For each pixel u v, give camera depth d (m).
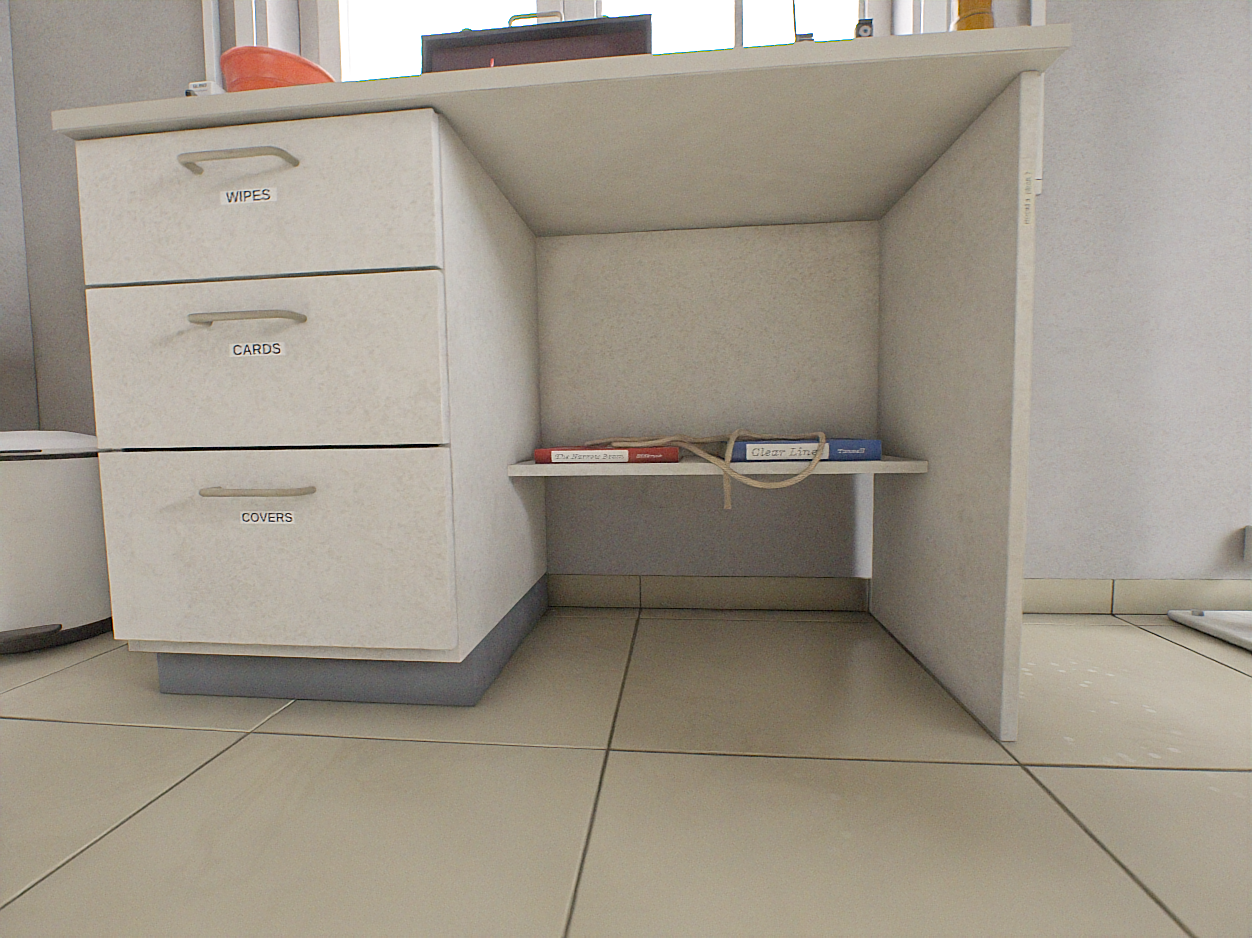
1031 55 0.574
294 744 0.675
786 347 1.075
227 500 0.711
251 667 0.792
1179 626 1.007
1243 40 0.987
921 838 0.504
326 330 0.680
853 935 0.408
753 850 0.495
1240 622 0.968
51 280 1.262
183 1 1.182
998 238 0.651
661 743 0.667
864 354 1.062
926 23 1.008
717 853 0.492
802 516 1.130
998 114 0.645
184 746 0.671
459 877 0.469
